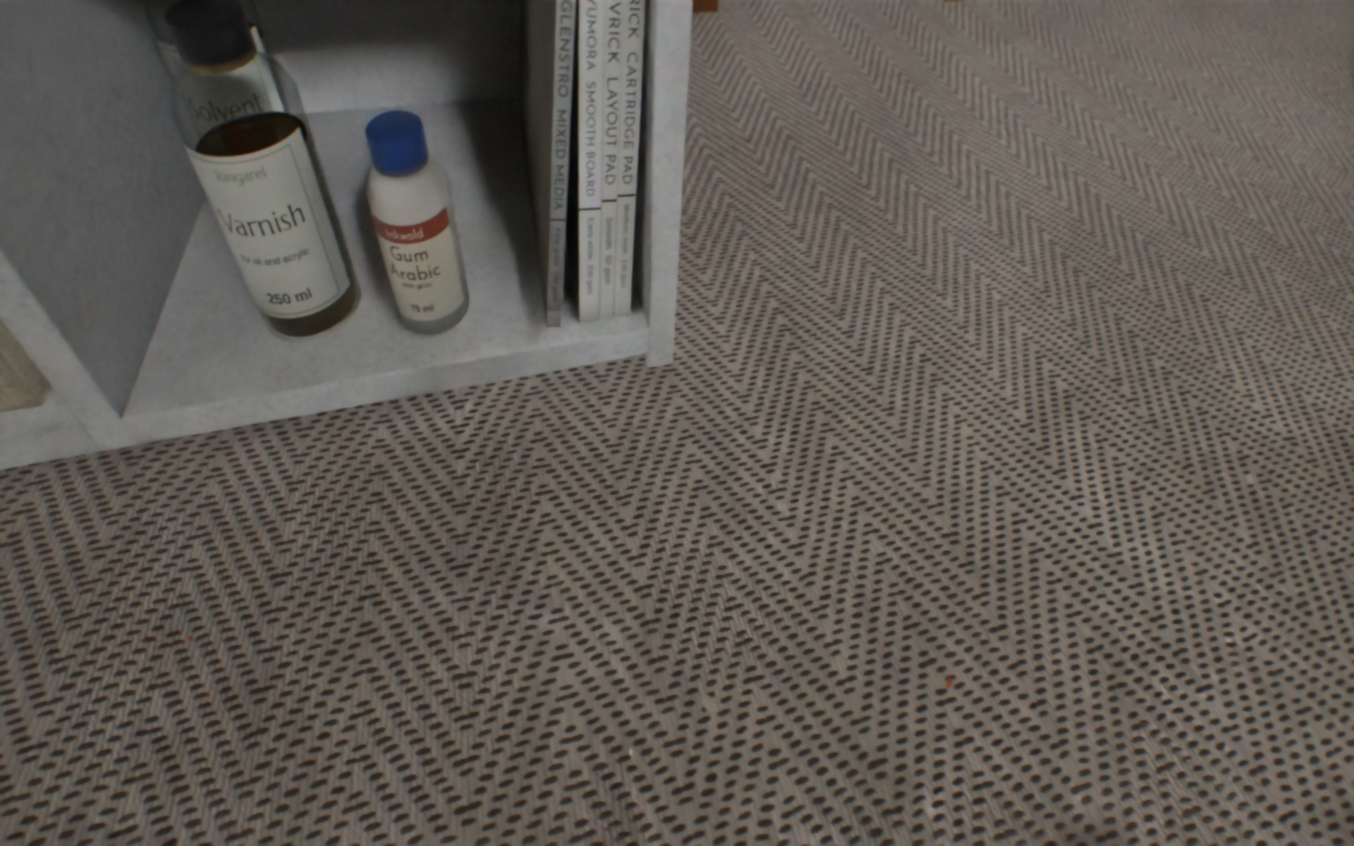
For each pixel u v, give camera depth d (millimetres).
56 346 322
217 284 426
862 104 722
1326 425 471
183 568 342
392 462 391
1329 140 757
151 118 422
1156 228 614
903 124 701
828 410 443
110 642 316
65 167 336
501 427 414
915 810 299
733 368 461
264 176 335
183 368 382
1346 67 901
